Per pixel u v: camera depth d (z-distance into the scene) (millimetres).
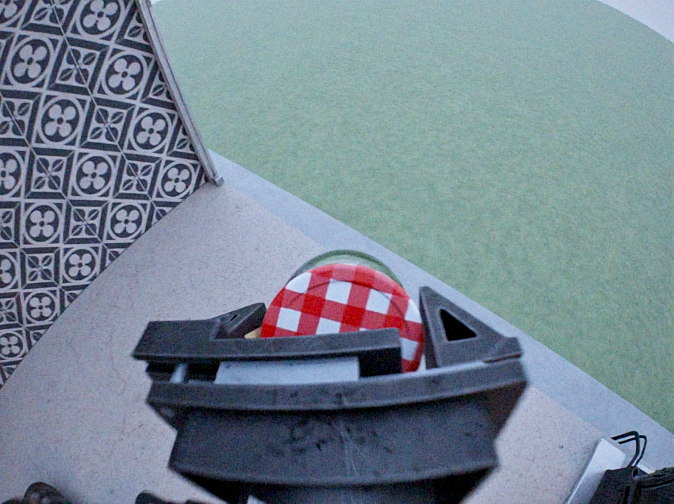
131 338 461
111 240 547
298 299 128
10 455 308
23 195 360
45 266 444
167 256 556
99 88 389
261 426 73
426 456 59
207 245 558
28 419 365
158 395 79
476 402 67
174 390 80
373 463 60
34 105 310
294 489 60
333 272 126
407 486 62
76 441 350
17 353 432
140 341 99
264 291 487
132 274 542
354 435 67
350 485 60
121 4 328
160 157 551
